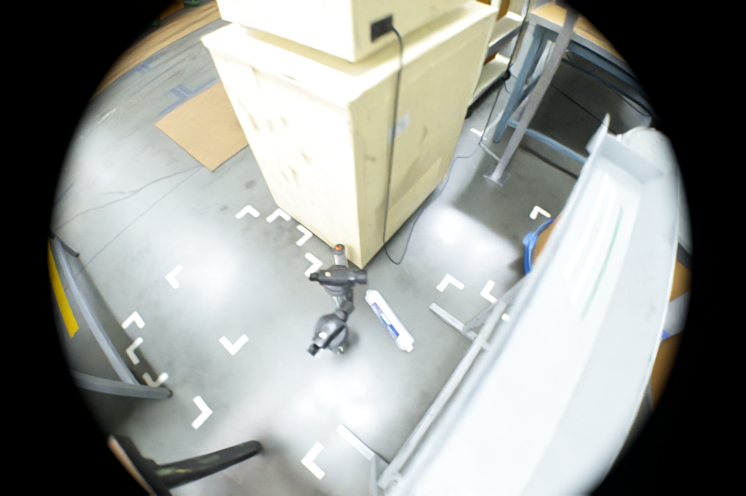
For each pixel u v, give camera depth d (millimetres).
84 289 1257
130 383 870
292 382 1086
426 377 1094
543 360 325
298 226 1419
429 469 275
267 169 1119
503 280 1281
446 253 1346
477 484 267
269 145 936
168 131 1786
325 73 573
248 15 591
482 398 307
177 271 1305
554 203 1488
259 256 1342
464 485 267
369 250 1174
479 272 1300
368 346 1150
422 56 631
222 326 1186
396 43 637
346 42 493
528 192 1521
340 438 996
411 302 1235
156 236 1399
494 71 1819
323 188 902
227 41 668
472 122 1790
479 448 283
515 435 288
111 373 1077
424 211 1460
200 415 1020
